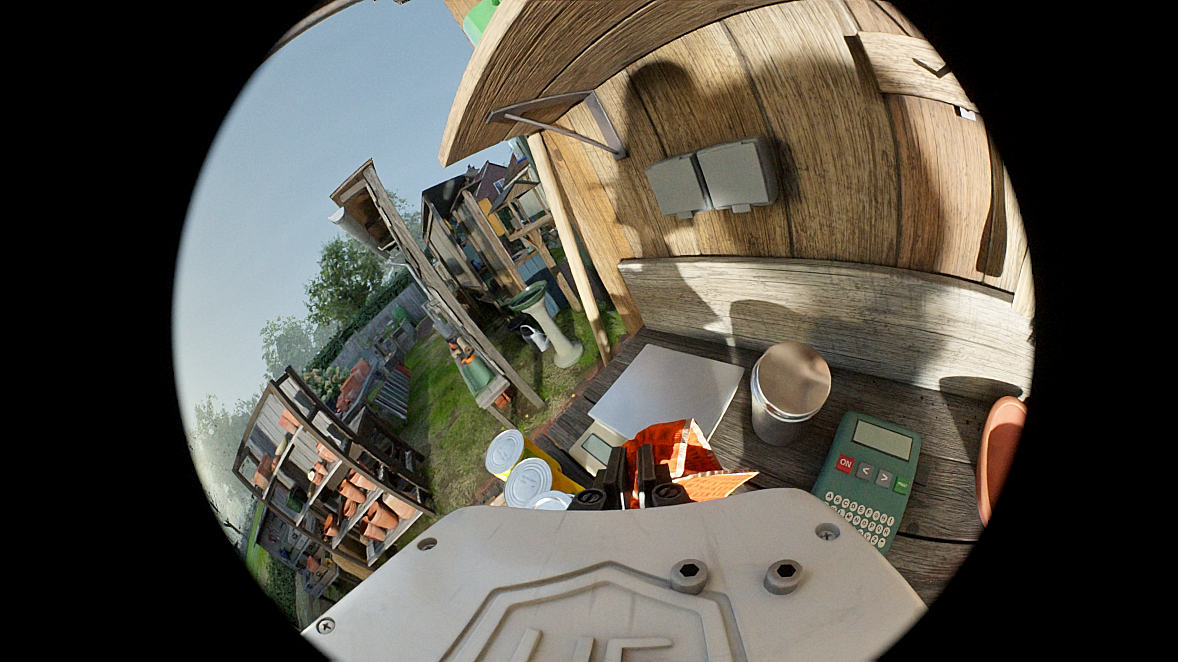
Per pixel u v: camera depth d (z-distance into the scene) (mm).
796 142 172
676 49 168
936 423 112
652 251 441
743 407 322
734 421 313
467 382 1825
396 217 1039
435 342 5078
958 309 83
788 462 229
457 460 1743
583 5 77
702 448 154
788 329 308
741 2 72
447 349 4152
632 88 241
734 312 365
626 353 539
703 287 377
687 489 158
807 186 197
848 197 167
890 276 154
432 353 4490
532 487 256
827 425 231
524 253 2978
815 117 137
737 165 198
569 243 475
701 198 253
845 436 174
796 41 86
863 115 95
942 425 102
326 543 622
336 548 670
